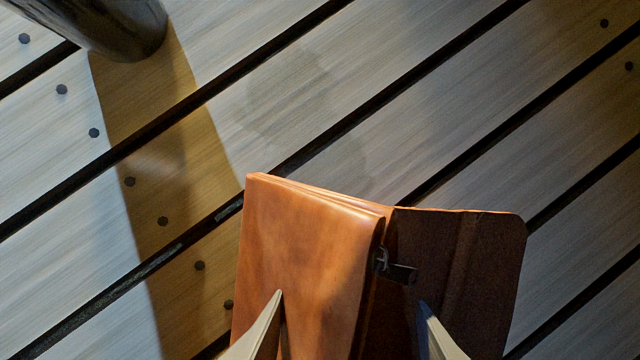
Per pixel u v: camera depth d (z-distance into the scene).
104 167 0.224
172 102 0.215
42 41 0.206
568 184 0.247
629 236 0.254
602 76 0.249
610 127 0.251
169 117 0.219
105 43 0.174
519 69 0.242
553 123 0.245
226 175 0.219
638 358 1.106
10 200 0.205
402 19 0.231
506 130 0.245
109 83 0.210
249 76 0.220
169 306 0.217
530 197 0.244
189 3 0.215
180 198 0.216
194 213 0.217
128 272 0.214
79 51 0.208
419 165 0.235
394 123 0.232
